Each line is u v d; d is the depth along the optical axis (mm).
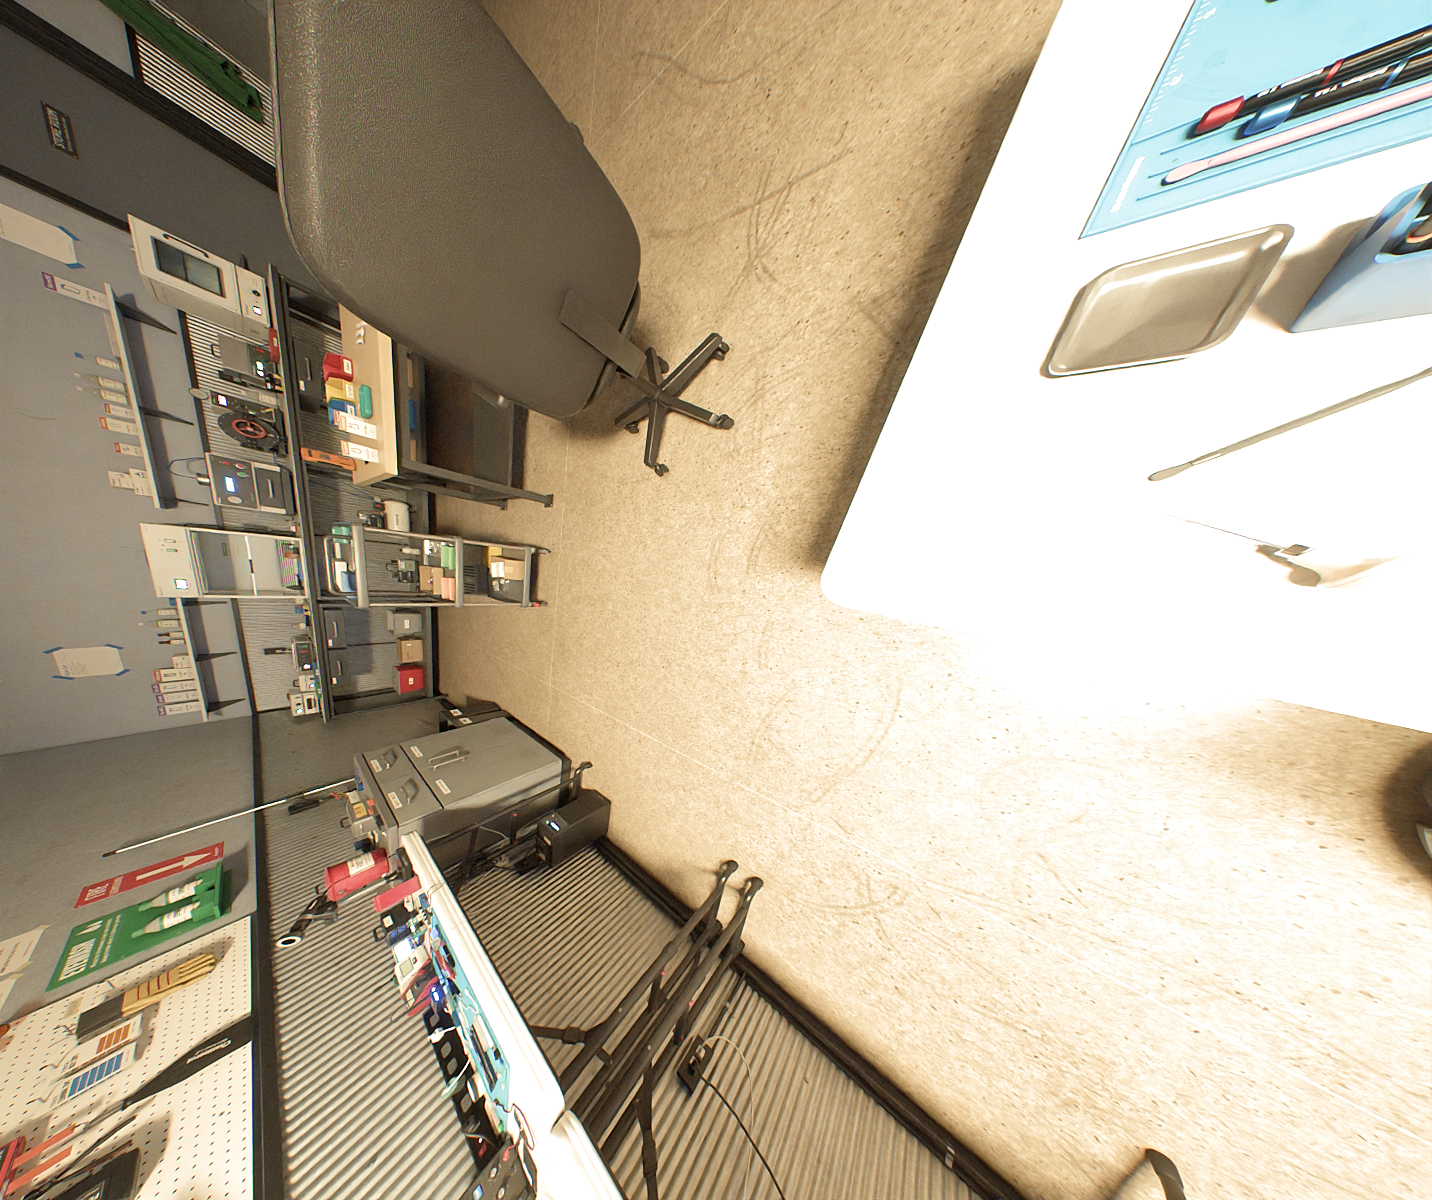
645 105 1350
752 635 1292
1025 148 343
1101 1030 816
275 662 2991
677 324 1360
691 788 1568
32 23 1710
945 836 972
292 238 493
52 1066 967
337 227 489
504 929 1488
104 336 2064
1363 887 596
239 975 1237
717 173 1194
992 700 879
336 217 482
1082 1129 854
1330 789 605
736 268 1186
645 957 1437
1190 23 280
